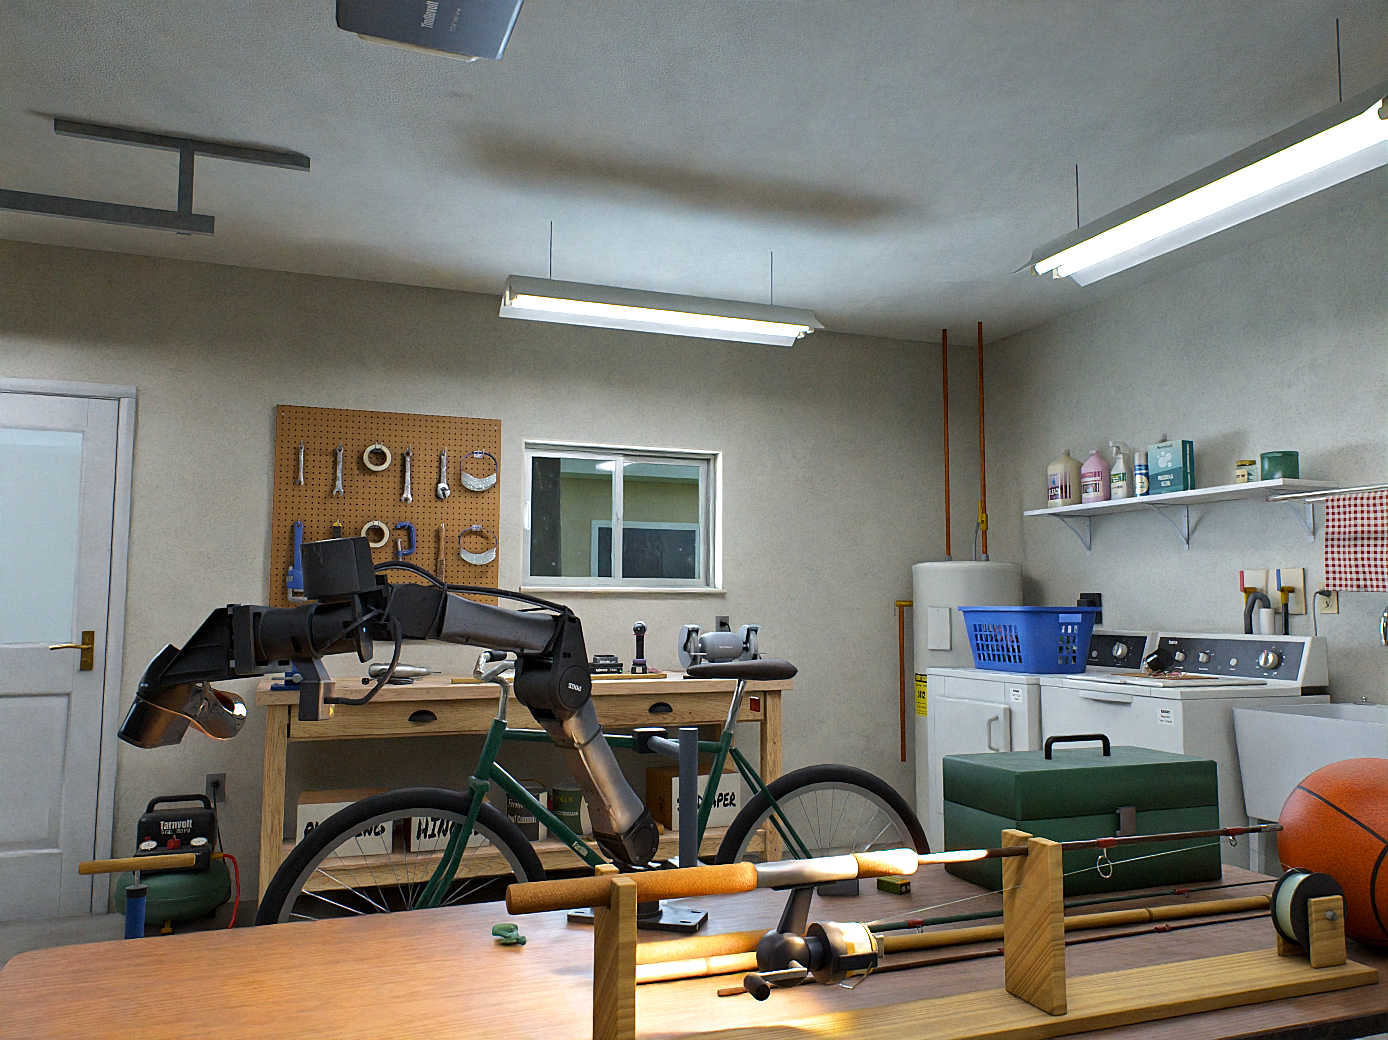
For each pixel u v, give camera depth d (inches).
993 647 194.92
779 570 206.43
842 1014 43.25
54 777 160.30
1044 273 177.65
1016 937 45.45
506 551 187.37
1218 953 53.24
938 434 222.38
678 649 183.71
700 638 182.17
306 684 44.60
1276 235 159.44
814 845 204.35
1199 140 127.46
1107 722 146.48
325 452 176.85
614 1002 37.03
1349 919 52.57
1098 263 135.73
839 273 177.77
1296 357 155.49
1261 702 139.36
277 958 51.95
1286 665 145.30
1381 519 133.81
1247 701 138.51
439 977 49.26
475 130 125.07
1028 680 160.31
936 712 179.66
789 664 106.22
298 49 107.28
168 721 45.24
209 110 120.56
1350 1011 45.78
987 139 127.09
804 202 146.77
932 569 199.69
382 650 178.43
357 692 151.37
